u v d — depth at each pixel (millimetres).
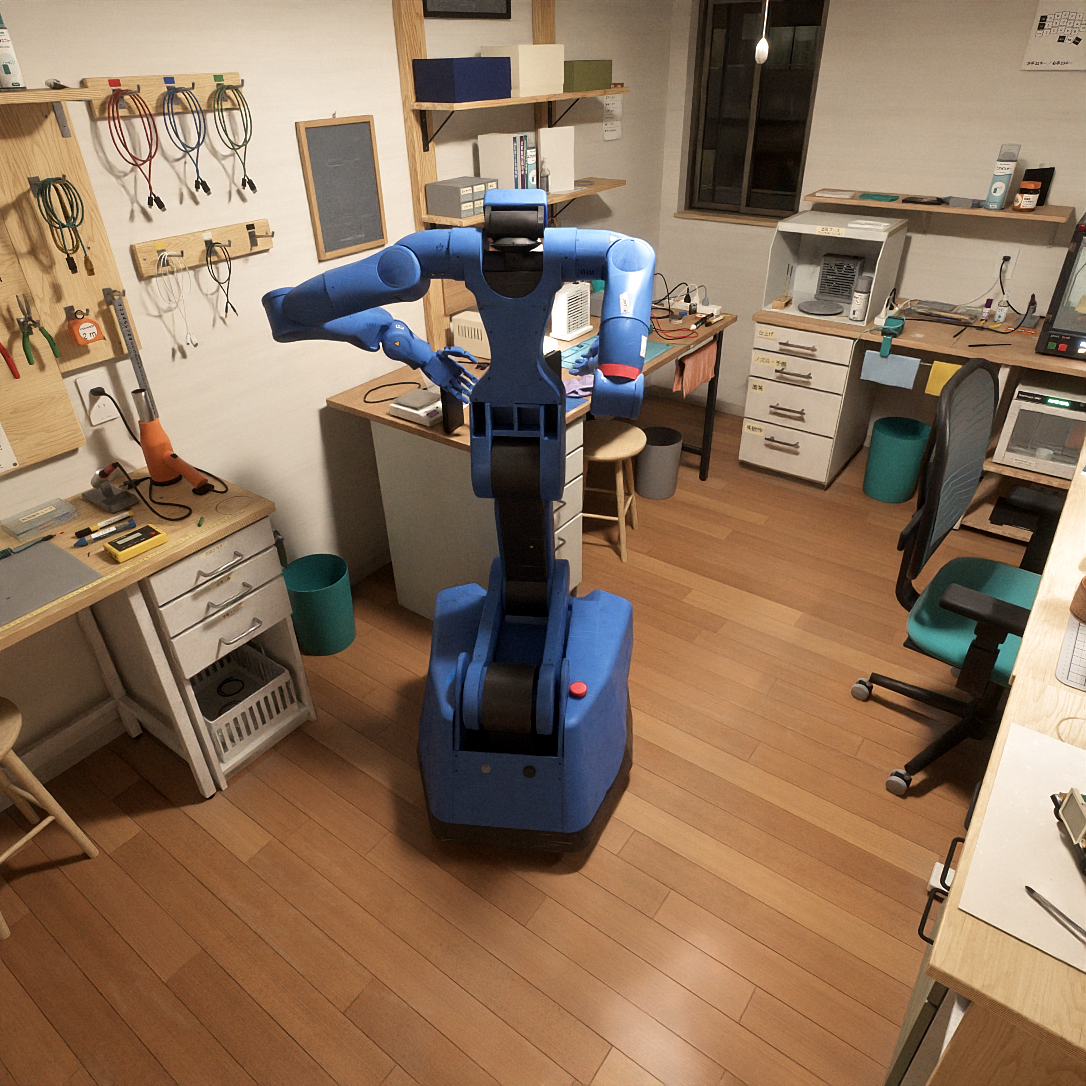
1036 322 2899
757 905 1732
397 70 2281
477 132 2619
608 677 1839
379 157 2324
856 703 2255
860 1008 1544
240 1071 1469
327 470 2537
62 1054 1500
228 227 1985
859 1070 1451
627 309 1403
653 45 3298
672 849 1857
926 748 1977
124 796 2022
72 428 1814
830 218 3051
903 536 1780
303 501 2494
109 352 1829
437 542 2397
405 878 1806
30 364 1664
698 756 2098
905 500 3229
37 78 1577
